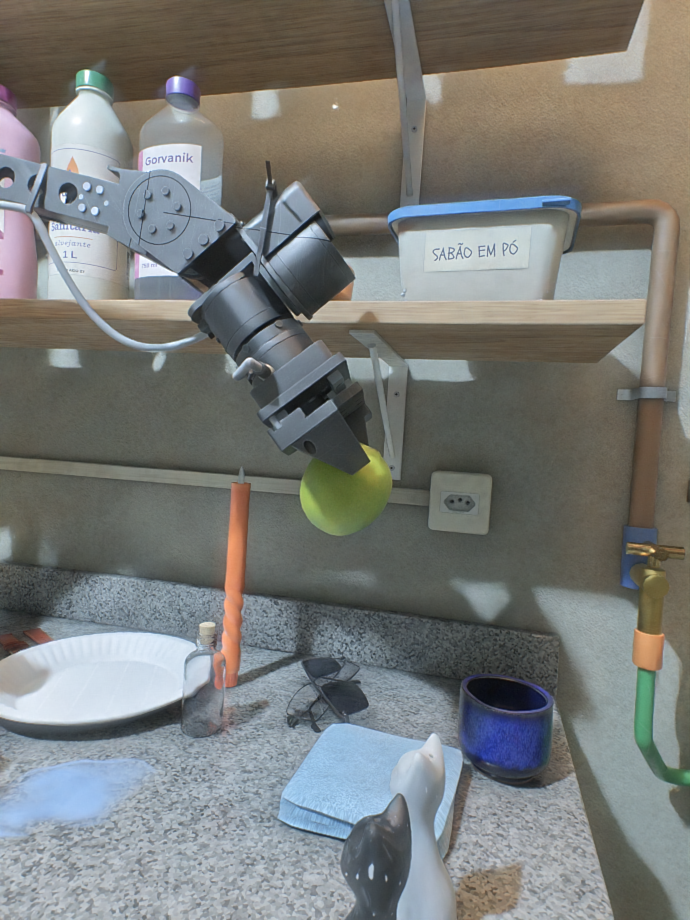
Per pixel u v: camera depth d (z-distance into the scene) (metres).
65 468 0.862
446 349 0.613
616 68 0.679
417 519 0.744
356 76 0.700
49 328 0.646
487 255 0.507
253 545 0.801
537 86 0.700
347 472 0.387
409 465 0.745
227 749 0.530
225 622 0.653
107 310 0.568
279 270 0.407
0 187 0.458
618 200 0.680
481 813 0.463
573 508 0.697
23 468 0.880
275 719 0.589
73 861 0.390
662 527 0.674
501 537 0.718
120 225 0.441
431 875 0.331
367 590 0.762
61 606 0.855
